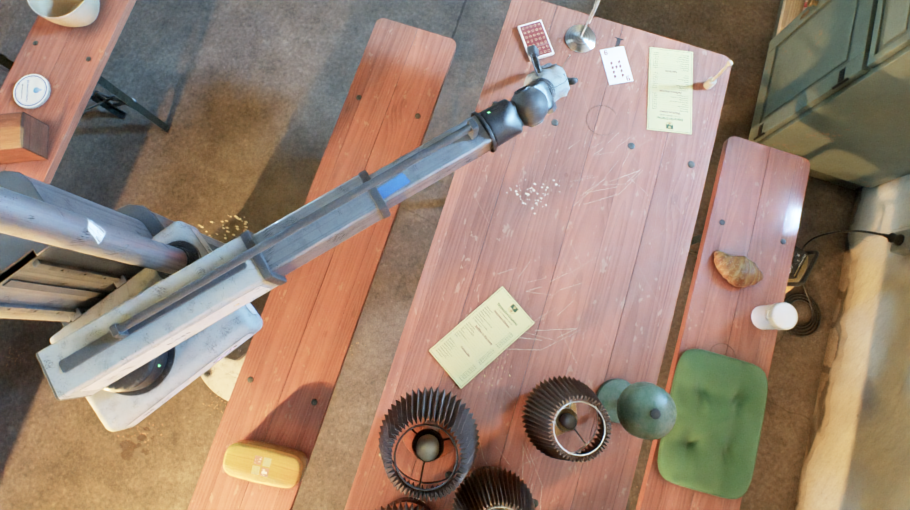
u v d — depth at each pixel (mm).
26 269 849
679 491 1374
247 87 2069
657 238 1195
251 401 1401
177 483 1811
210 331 1052
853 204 2013
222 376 1829
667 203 1210
